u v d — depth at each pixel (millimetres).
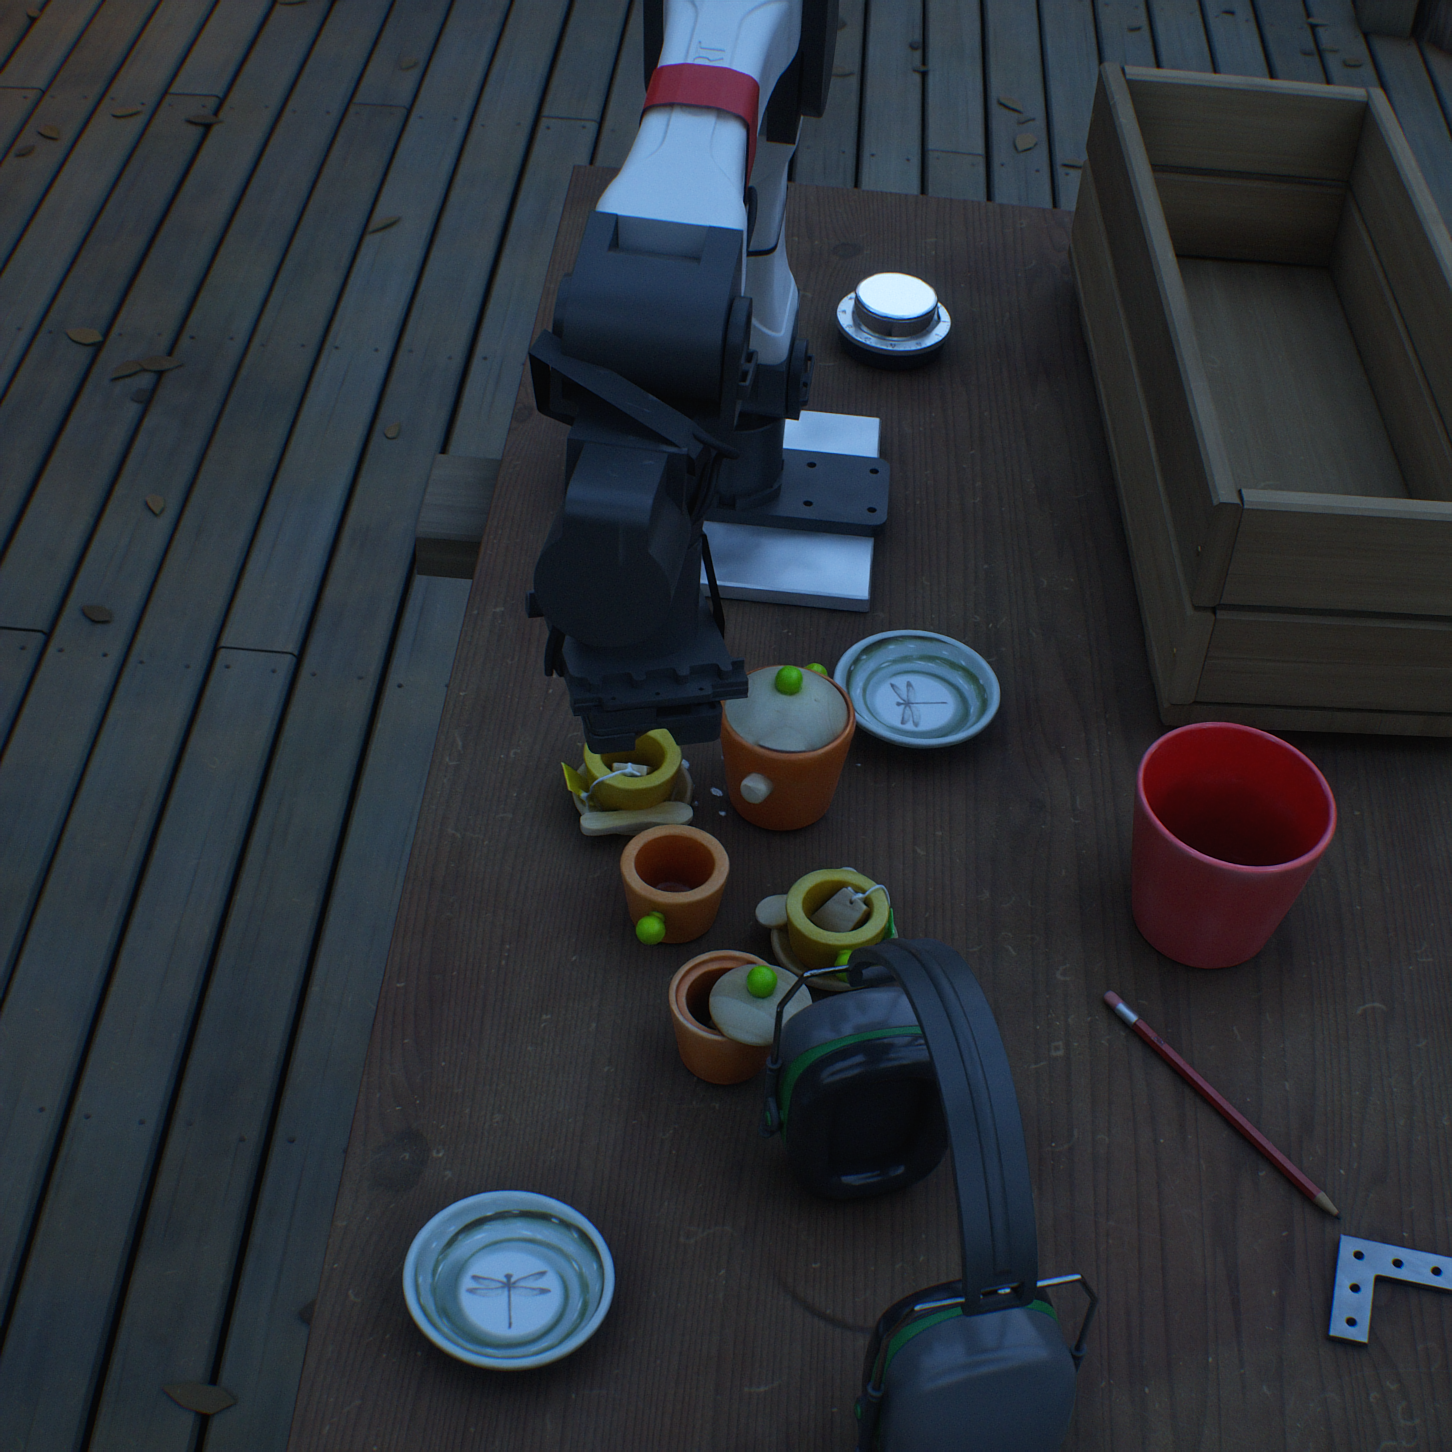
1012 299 1702
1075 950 1249
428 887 1243
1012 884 1280
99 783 2334
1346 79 3695
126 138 3260
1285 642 1317
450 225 3139
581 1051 1172
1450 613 1305
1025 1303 926
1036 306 1698
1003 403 1605
